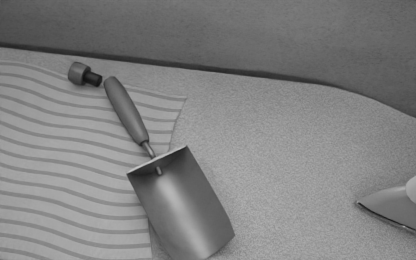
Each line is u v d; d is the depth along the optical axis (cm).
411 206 77.1
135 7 91.0
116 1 90.4
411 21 86.1
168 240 76.8
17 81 91.6
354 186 84.0
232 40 94.8
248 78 92.9
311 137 87.8
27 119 88.2
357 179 84.5
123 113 85.6
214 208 78.8
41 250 78.3
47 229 79.8
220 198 82.6
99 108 89.4
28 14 95.7
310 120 89.3
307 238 80.0
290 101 90.9
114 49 100.8
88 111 89.1
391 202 78.1
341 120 89.4
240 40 94.5
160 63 102.5
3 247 78.4
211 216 79.1
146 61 102.5
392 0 83.0
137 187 79.6
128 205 81.7
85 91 90.9
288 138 87.6
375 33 89.2
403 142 87.7
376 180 84.5
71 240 79.1
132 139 86.9
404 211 78.1
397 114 90.1
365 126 88.9
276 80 93.0
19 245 78.6
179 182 82.6
